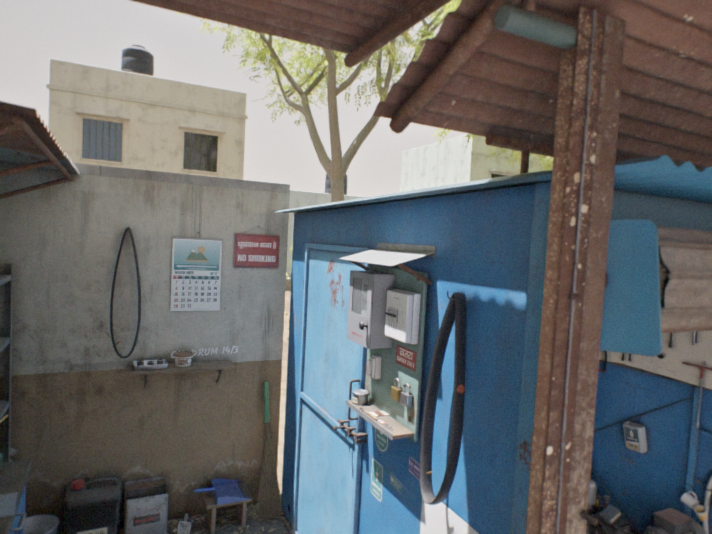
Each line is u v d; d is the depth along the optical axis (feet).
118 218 9.642
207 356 10.567
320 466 9.068
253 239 10.783
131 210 9.731
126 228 9.553
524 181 4.505
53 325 9.299
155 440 10.233
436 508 5.864
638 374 10.737
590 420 3.456
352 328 6.998
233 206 10.577
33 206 9.028
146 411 10.117
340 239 8.569
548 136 4.963
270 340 11.143
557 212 3.321
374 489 7.261
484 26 3.188
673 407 10.053
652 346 3.399
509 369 4.861
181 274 10.191
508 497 4.832
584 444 3.448
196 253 10.289
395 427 6.306
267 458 10.781
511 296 4.860
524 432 4.503
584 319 3.378
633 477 10.784
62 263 9.289
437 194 6.070
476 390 5.292
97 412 9.728
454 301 5.424
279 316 11.194
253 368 11.021
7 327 8.926
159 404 10.217
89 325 9.558
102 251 9.563
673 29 3.674
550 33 3.118
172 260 10.096
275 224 11.001
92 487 9.383
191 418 10.516
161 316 10.111
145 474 10.197
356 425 7.652
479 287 5.287
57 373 9.383
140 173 9.753
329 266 8.910
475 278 5.349
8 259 8.922
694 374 9.597
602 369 11.526
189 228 10.223
